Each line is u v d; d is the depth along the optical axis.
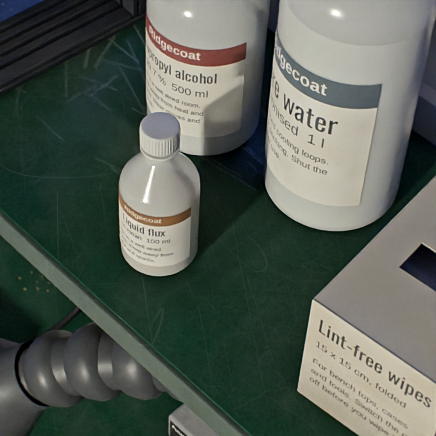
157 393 0.914
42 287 1.300
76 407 1.209
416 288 0.635
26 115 0.820
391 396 0.630
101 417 1.203
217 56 0.733
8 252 1.328
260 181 0.791
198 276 0.740
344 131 0.695
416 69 0.680
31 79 0.841
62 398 0.933
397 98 0.685
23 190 0.778
